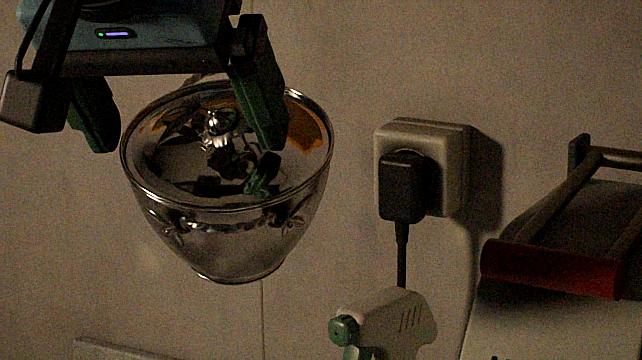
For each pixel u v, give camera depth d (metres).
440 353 1.236
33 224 1.431
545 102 1.126
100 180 1.373
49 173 1.402
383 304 1.025
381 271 1.243
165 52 0.717
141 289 1.384
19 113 0.651
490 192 1.171
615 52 1.087
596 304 0.892
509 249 0.887
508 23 1.124
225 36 0.726
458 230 1.195
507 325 0.911
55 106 0.655
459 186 1.156
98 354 1.412
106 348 1.406
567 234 0.938
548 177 1.142
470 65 1.150
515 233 0.947
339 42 1.203
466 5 1.137
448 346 1.230
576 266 0.865
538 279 0.877
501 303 0.917
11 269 1.463
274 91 0.767
